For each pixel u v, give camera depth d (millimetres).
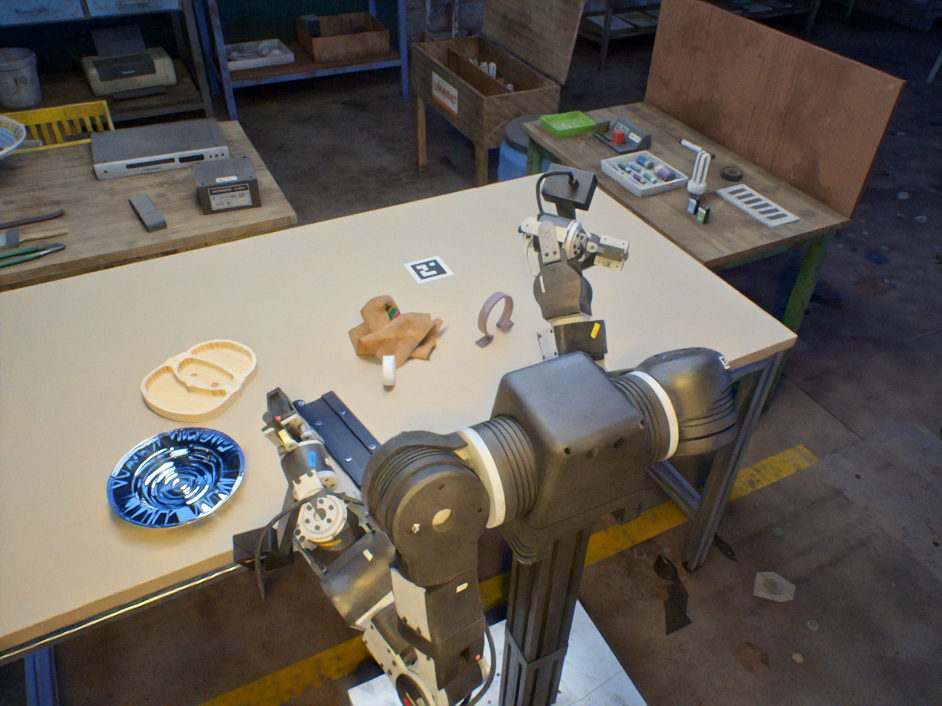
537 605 863
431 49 3489
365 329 1422
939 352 2769
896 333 2852
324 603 1890
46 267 1732
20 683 1709
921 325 2897
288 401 959
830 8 6484
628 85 4853
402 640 755
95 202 1964
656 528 2103
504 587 1941
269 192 2036
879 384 2617
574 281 972
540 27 3149
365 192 3602
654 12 5383
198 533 1076
